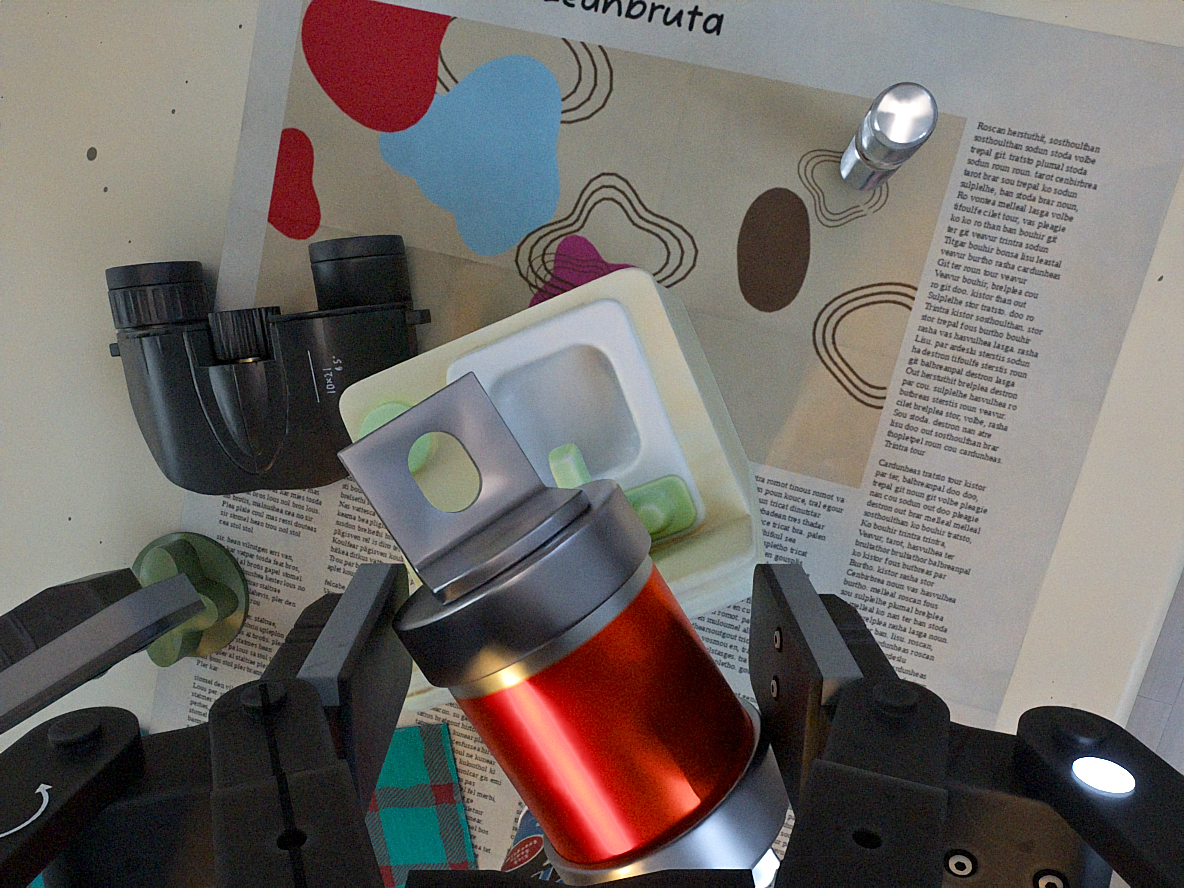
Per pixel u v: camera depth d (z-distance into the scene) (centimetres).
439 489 21.7
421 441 21.3
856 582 29.7
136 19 31.1
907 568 29.4
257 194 31.3
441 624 11.7
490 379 20.7
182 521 33.6
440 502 21.8
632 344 20.1
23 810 8.5
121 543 34.2
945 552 29.1
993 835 9.7
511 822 33.1
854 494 29.3
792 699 12.0
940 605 29.4
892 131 21.1
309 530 32.8
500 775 32.9
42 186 32.6
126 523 34.0
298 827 7.6
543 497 13.6
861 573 29.6
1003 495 28.6
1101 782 8.9
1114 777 9.0
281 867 7.2
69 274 32.9
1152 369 27.3
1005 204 27.4
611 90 28.8
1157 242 26.8
